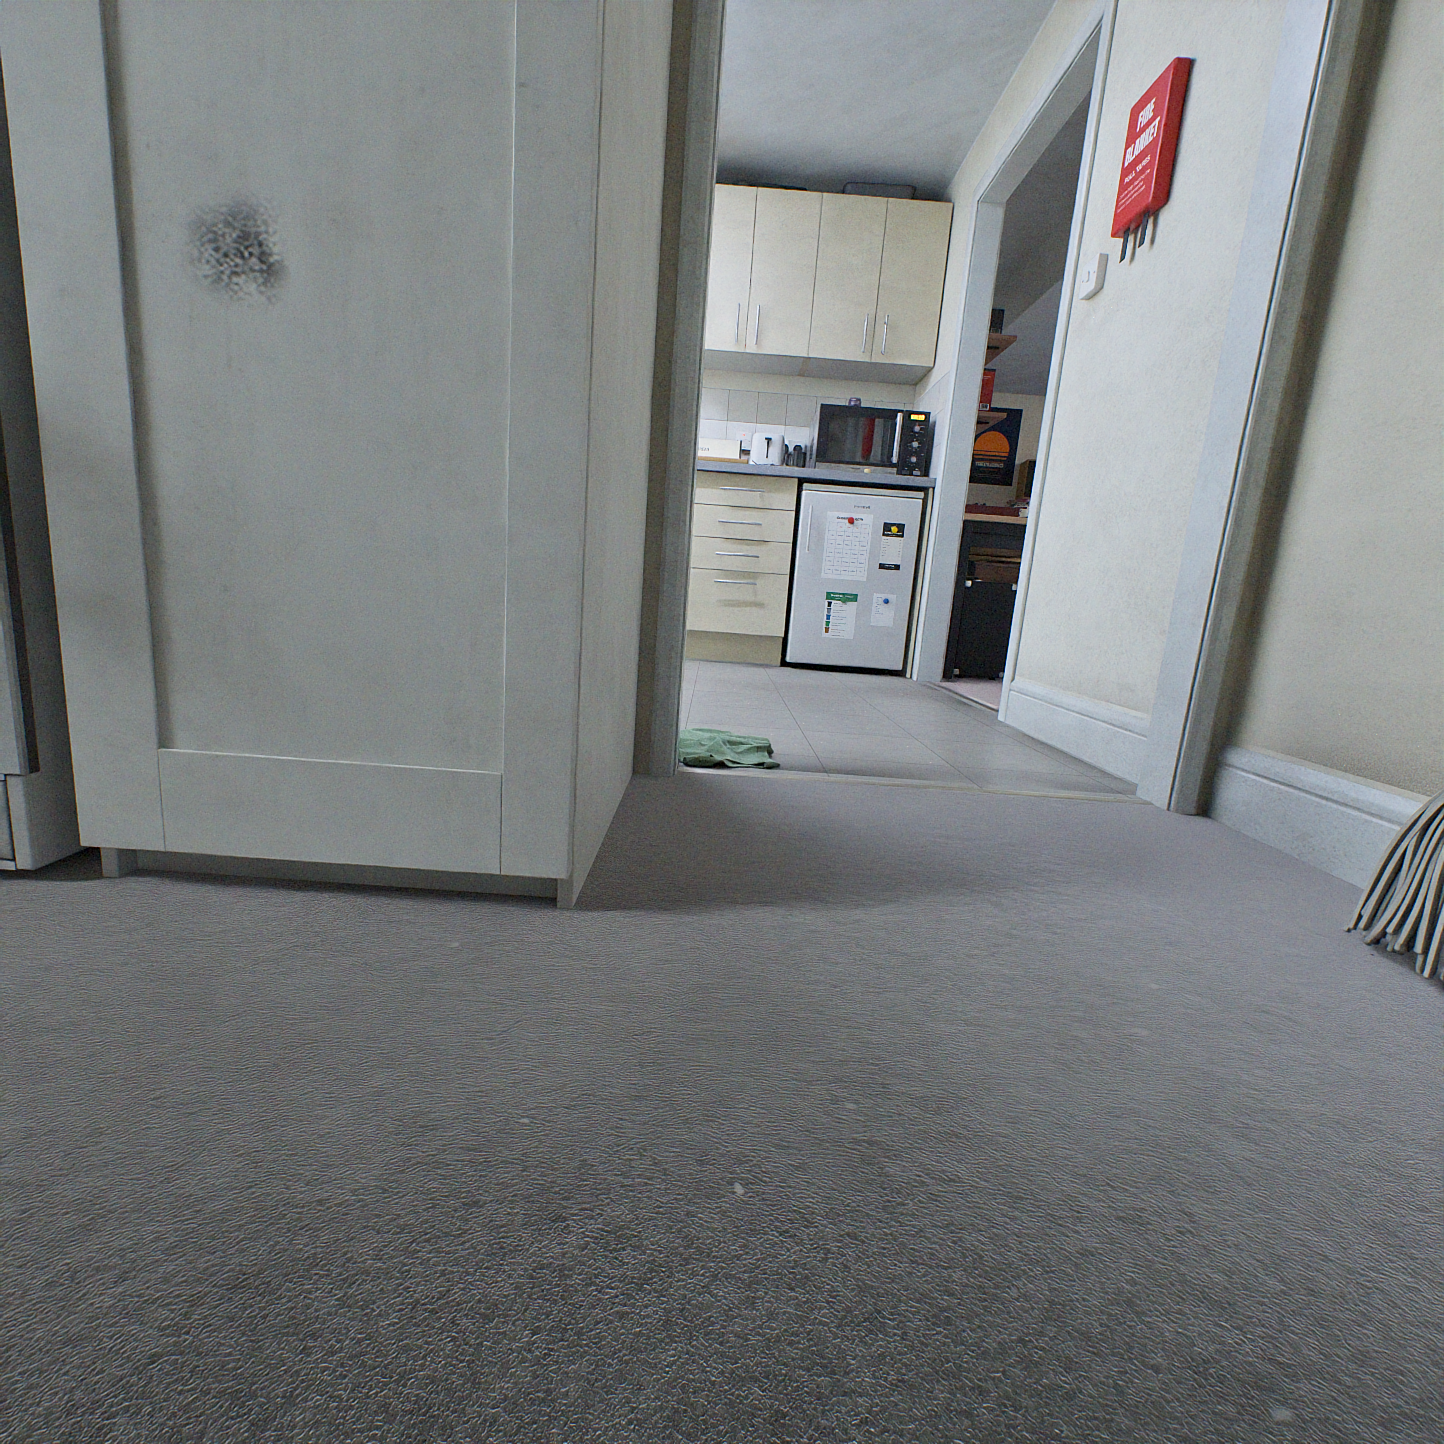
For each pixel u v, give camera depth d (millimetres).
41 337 654
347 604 703
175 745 731
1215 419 1315
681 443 1235
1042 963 743
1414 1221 448
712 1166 450
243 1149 437
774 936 757
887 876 945
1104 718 1726
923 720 2221
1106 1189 455
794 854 999
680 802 1200
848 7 2420
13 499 698
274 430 673
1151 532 1616
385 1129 461
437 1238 389
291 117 624
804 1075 542
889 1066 560
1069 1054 592
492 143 627
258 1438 295
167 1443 291
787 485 3281
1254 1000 699
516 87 615
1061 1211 436
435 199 636
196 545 693
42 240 638
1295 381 1228
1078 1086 553
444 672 716
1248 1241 425
